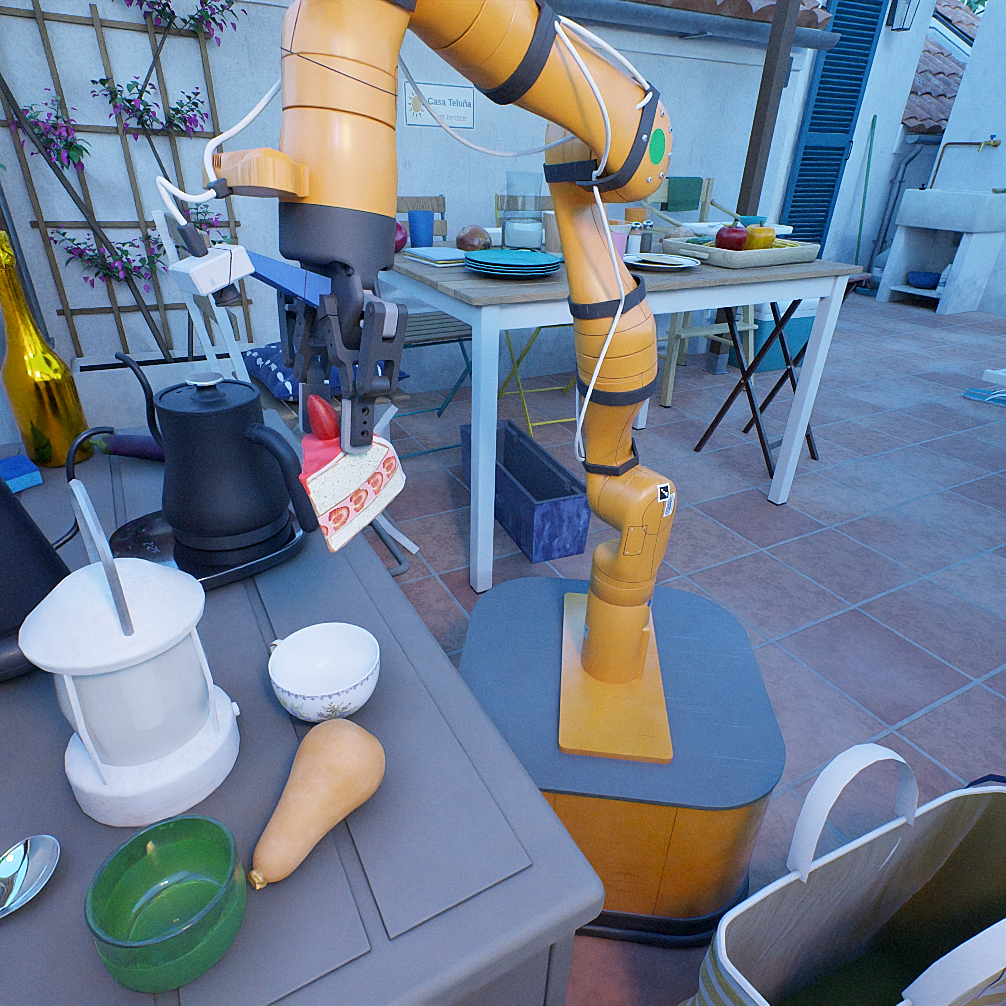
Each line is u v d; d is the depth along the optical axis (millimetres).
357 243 416
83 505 416
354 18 378
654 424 2781
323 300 432
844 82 4861
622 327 707
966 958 553
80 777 490
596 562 914
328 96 388
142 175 2198
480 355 1385
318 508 453
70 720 470
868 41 4802
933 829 834
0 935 433
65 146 1971
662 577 1780
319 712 558
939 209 4785
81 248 2204
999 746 1310
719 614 1155
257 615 727
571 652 1038
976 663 1522
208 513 762
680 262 1681
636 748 877
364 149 402
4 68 1944
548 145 598
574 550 1851
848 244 5767
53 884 462
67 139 1939
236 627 704
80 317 2284
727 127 3224
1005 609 1711
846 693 1420
